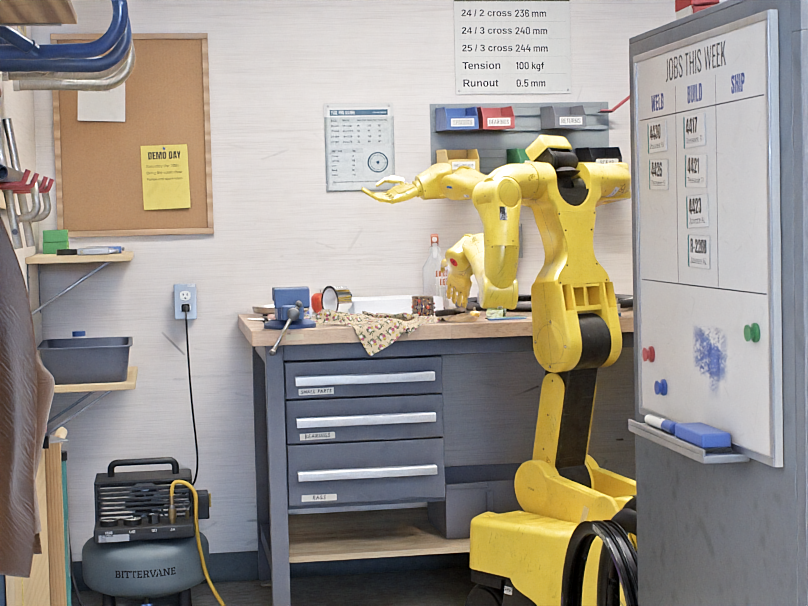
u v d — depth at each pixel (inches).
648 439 102.53
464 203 199.65
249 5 193.83
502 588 161.62
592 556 150.95
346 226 197.25
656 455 100.96
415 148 198.23
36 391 103.74
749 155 82.15
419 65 197.78
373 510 196.90
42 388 110.36
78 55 121.05
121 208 191.99
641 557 104.91
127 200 192.06
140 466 194.43
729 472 87.92
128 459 185.60
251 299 195.70
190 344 194.71
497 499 179.17
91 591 193.57
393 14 196.90
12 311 105.79
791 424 78.96
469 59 198.66
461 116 198.27
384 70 197.06
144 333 193.69
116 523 178.84
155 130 192.20
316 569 198.74
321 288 197.11
